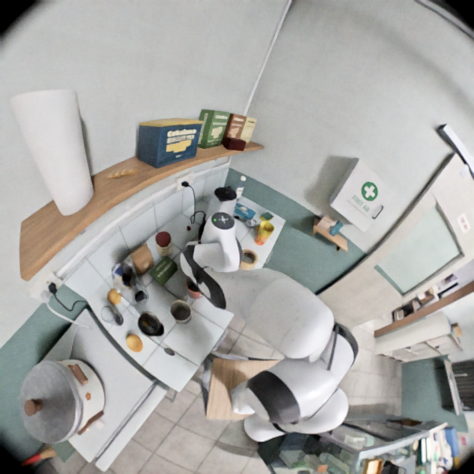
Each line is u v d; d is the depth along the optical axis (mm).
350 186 628
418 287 621
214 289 256
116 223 423
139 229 584
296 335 141
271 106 628
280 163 874
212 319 539
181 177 650
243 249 757
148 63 126
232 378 487
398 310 1759
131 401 182
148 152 295
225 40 175
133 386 231
